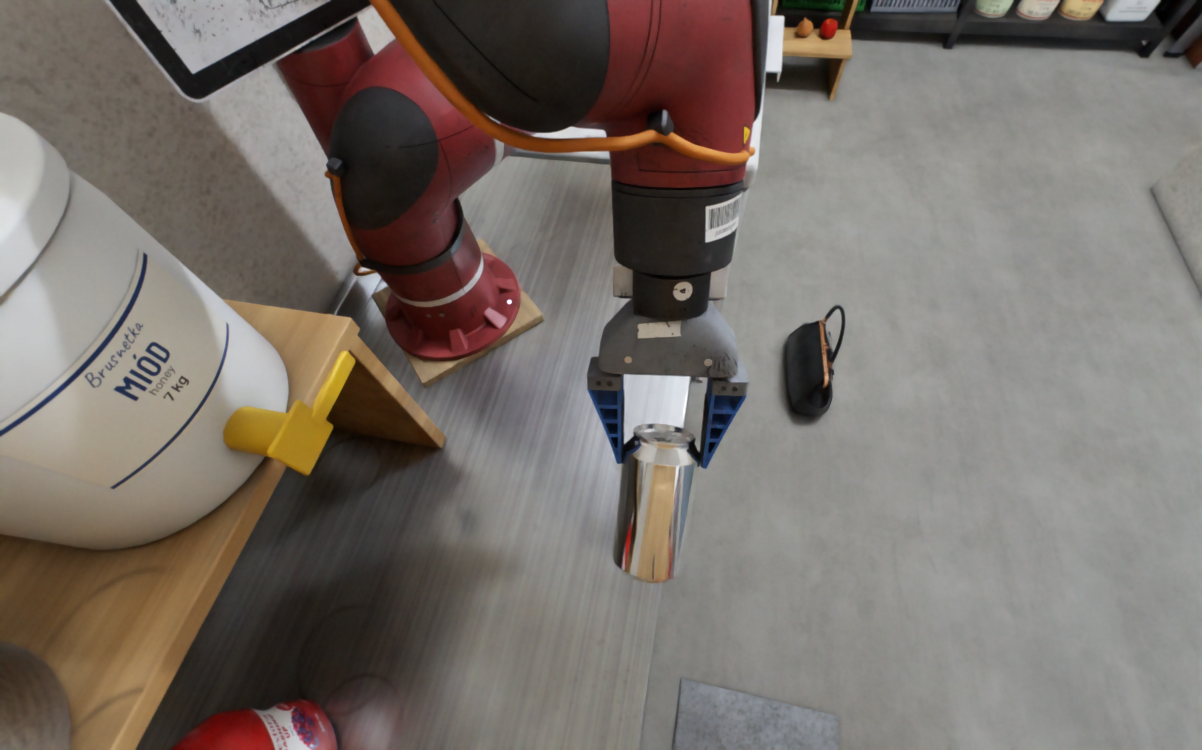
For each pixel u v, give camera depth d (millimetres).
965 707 1192
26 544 353
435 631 563
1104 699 1184
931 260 1869
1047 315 1719
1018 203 1985
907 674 1231
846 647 1268
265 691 544
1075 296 1751
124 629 321
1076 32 2377
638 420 677
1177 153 2070
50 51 399
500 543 607
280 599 590
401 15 181
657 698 1238
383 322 788
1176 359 1608
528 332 761
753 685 1239
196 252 539
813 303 1803
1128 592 1291
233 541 350
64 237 240
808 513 1438
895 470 1484
